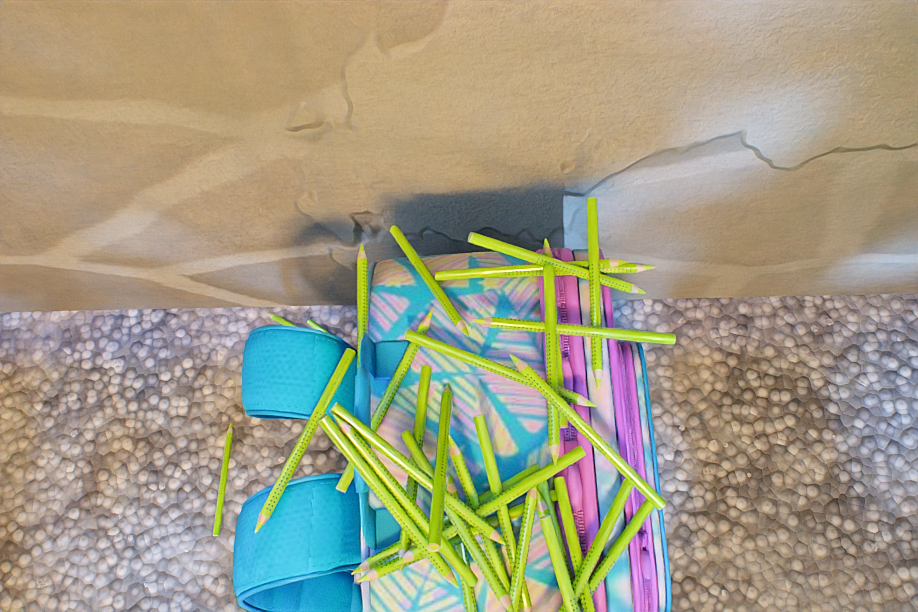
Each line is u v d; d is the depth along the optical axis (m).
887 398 0.872
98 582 0.852
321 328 0.921
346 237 0.749
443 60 0.493
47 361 0.932
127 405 0.911
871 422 0.865
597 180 0.644
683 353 0.898
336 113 0.549
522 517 0.450
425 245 0.768
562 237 0.752
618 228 0.733
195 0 0.441
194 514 0.869
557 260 0.496
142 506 0.875
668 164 0.619
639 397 0.659
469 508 0.436
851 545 0.827
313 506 0.473
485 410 0.483
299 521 0.470
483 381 0.489
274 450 0.887
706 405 0.879
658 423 0.876
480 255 0.547
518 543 0.447
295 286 0.875
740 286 0.882
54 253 0.783
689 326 0.908
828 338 0.896
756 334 0.901
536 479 0.446
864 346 0.891
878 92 0.528
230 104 0.538
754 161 0.615
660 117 0.556
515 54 0.488
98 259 0.798
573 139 0.583
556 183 0.648
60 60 0.491
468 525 0.441
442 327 0.501
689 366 0.893
